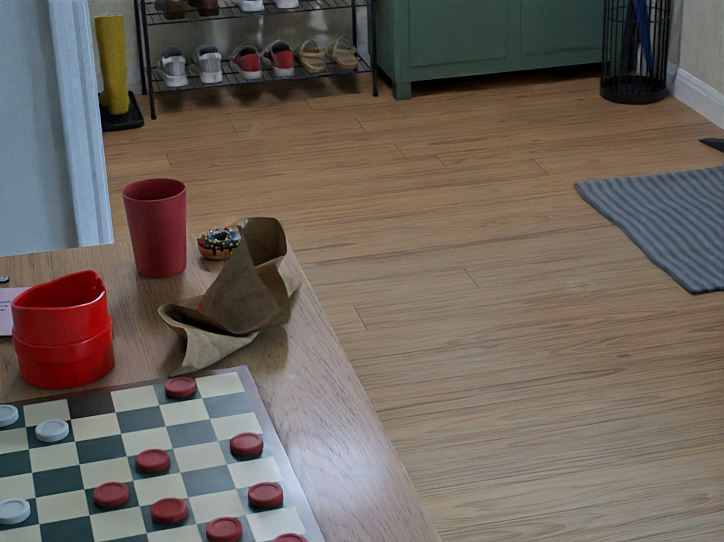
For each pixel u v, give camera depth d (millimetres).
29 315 1399
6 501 1216
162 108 4647
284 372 1446
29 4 2252
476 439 2716
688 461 2623
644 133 4279
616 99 4545
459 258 3486
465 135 4313
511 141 4251
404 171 4047
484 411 2810
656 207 3725
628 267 3407
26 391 1427
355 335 3127
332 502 1230
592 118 4421
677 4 4518
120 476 1261
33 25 2266
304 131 4393
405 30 4553
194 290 1631
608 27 4597
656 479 2571
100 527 1190
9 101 2304
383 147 4237
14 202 2373
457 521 2471
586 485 2561
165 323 1556
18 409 1375
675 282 3323
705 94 4380
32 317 1399
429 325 3160
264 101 4682
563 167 4037
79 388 1429
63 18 2259
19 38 2269
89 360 1427
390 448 1307
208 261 1705
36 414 1365
